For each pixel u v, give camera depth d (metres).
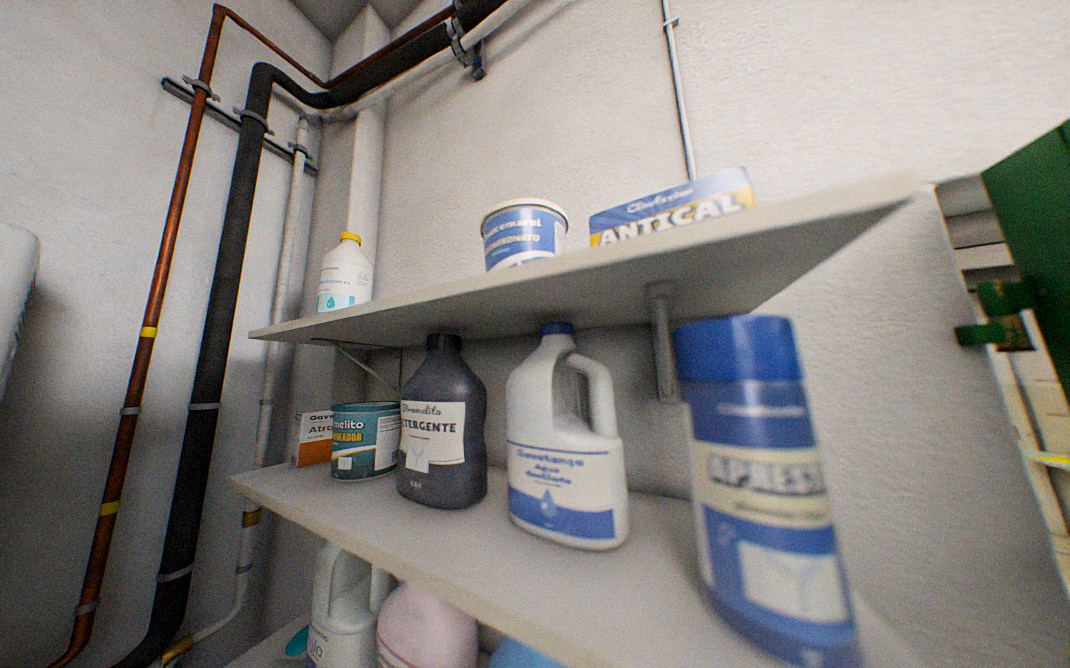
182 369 0.507
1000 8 0.244
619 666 0.131
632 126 0.398
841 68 0.292
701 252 0.150
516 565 0.200
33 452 0.380
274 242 0.655
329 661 0.327
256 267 0.620
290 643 0.395
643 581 0.183
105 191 0.453
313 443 0.449
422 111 0.673
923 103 0.258
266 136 0.663
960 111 0.246
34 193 0.399
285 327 0.370
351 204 0.643
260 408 0.559
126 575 0.434
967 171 0.240
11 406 0.370
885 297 0.253
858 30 0.289
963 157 0.242
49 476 0.388
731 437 0.149
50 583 0.381
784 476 0.136
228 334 0.518
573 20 0.480
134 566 0.441
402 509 0.289
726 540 0.148
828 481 0.254
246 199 0.561
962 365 0.226
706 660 0.132
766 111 0.319
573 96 0.457
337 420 0.383
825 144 0.289
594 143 0.425
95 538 0.383
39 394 0.388
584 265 0.169
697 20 0.374
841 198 0.116
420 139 0.660
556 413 0.264
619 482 0.228
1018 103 0.231
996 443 0.213
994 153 0.234
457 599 0.180
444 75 0.649
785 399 0.142
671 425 0.322
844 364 0.260
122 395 0.448
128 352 0.457
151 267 0.487
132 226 0.474
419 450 0.311
